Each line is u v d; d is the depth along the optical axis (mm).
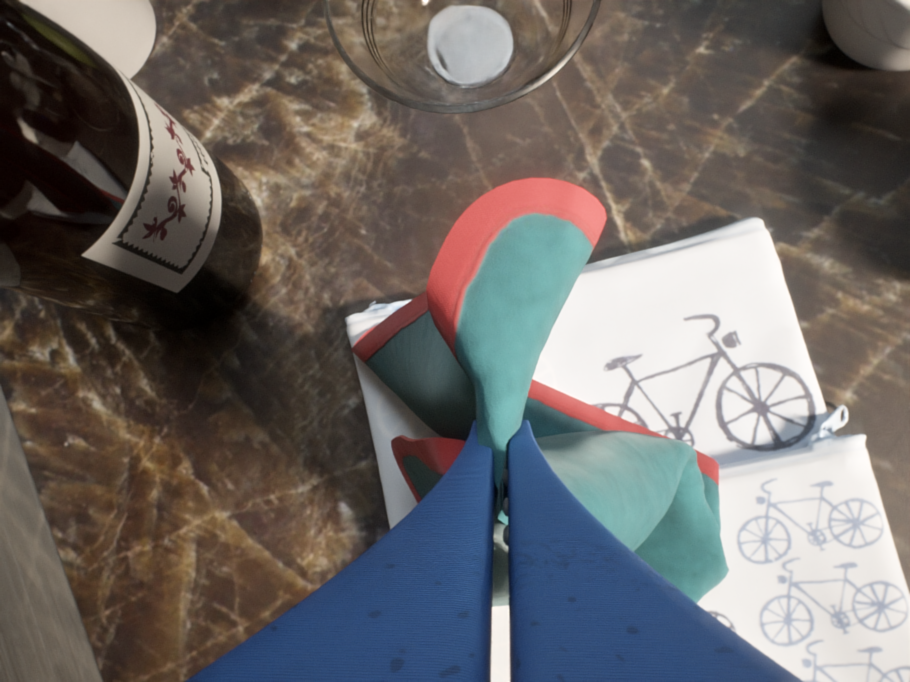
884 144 302
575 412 292
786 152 306
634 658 69
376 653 70
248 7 347
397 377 264
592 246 138
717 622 75
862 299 294
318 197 328
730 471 274
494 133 323
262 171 333
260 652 71
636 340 292
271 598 305
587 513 96
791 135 307
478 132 324
